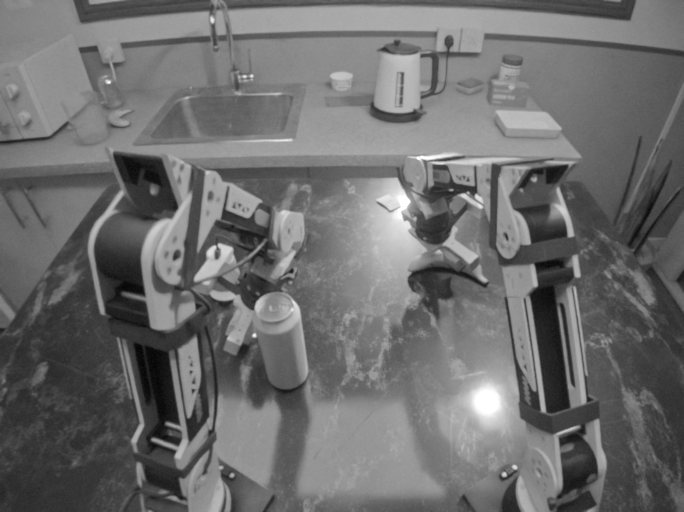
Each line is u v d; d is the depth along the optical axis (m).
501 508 0.501
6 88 1.146
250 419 0.615
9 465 0.546
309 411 0.625
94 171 1.208
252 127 1.613
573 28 1.455
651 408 0.607
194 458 0.403
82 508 0.511
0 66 1.141
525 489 0.457
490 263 0.860
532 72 1.583
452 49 1.506
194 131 1.614
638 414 0.601
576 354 0.423
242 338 0.602
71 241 0.930
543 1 1.381
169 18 1.445
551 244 0.402
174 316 0.338
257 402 0.636
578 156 1.177
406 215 0.809
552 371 0.451
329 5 1.428
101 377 0.665
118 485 0.537
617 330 0.724
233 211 0.394
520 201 1.024
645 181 1.734
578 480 0.401
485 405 0.627
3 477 0.532
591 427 0.410
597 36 1.470
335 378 0.667
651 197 1.623
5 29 1.425
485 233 0.932
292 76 1.611
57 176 1.262
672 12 1.380
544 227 0.402
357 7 1.433
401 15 1.450
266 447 0.583
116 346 0.712
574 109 1.684
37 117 1.253
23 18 1.404
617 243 0.903
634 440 0.571
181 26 1.468
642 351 0.688
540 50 1.521
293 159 1.190
